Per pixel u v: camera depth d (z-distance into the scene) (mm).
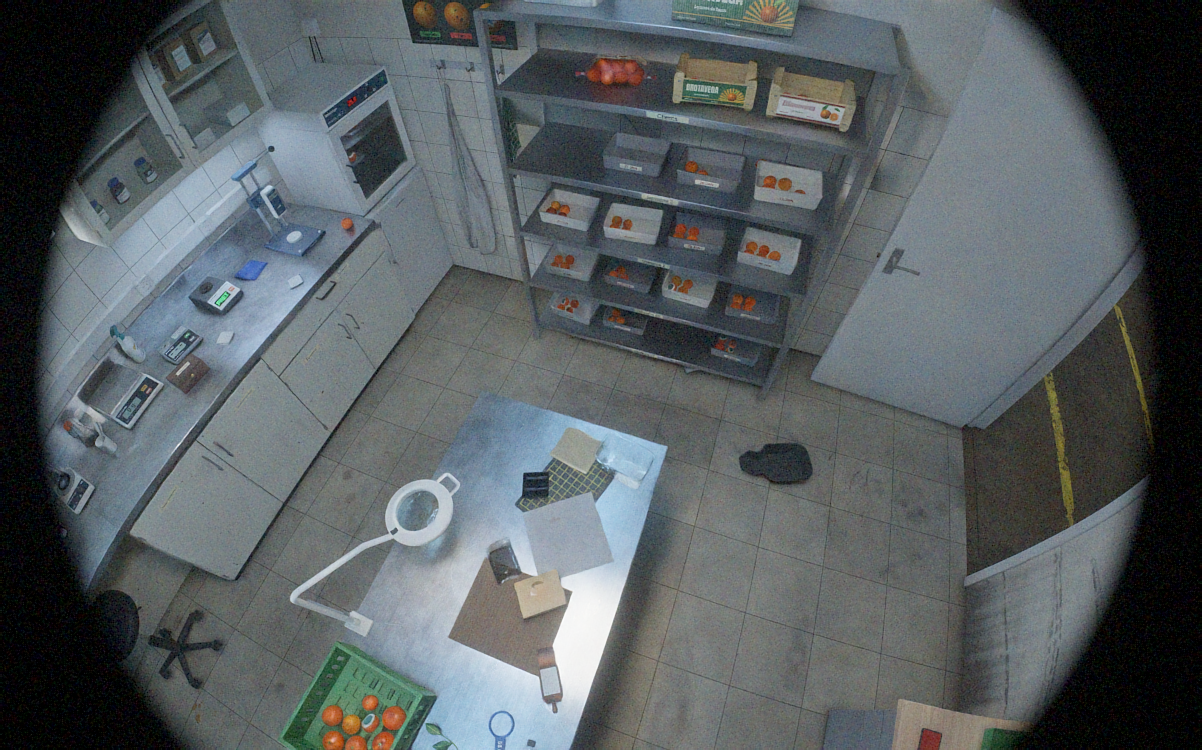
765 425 2790
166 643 1925
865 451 2678
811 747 1881
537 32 2059
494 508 1619
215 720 1917
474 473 1693
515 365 3073
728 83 1679
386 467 2684
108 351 1933
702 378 2987
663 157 2193
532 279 2780
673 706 2003
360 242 2486
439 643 1380
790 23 1416
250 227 2514
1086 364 2985
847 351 2658
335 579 2330
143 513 1684
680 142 2280
